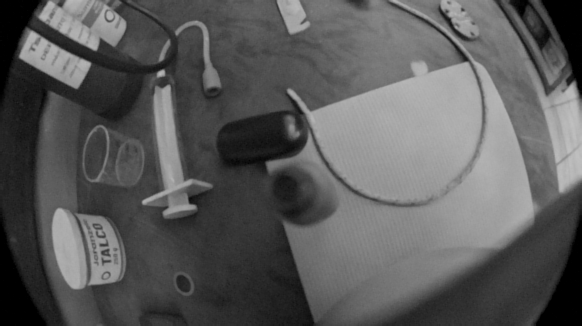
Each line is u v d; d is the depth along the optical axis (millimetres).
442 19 196
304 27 224
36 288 125
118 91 238
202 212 219
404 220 175
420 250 167
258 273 197
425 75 189
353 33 216
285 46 229
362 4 220
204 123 235
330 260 183
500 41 175
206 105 238
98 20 251
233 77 236
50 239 211
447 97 181
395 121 190
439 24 196
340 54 215
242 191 213
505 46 172
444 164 174
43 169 228
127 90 248
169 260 219
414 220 173
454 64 187
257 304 192
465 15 184
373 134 192
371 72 205
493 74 174
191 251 215
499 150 161
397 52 202
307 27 224
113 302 231
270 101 222
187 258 214
